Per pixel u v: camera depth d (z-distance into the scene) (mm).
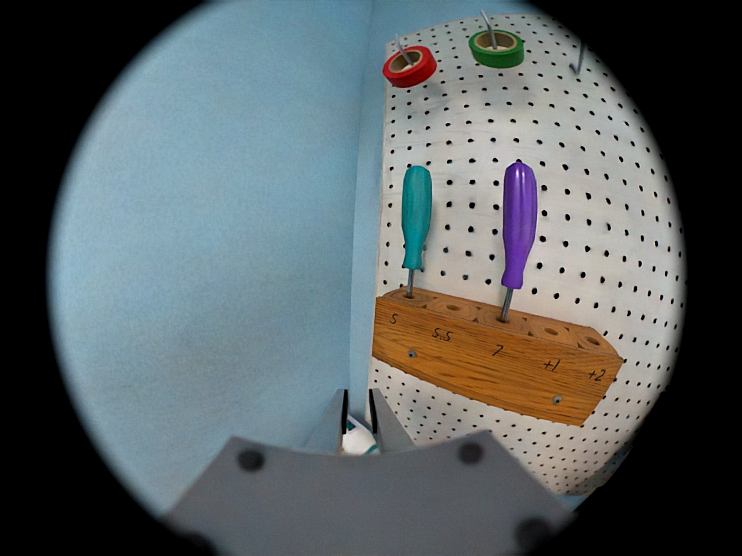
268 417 209
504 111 105
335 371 321
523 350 92
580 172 74
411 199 145
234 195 143
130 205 61
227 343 161
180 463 79
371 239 274
